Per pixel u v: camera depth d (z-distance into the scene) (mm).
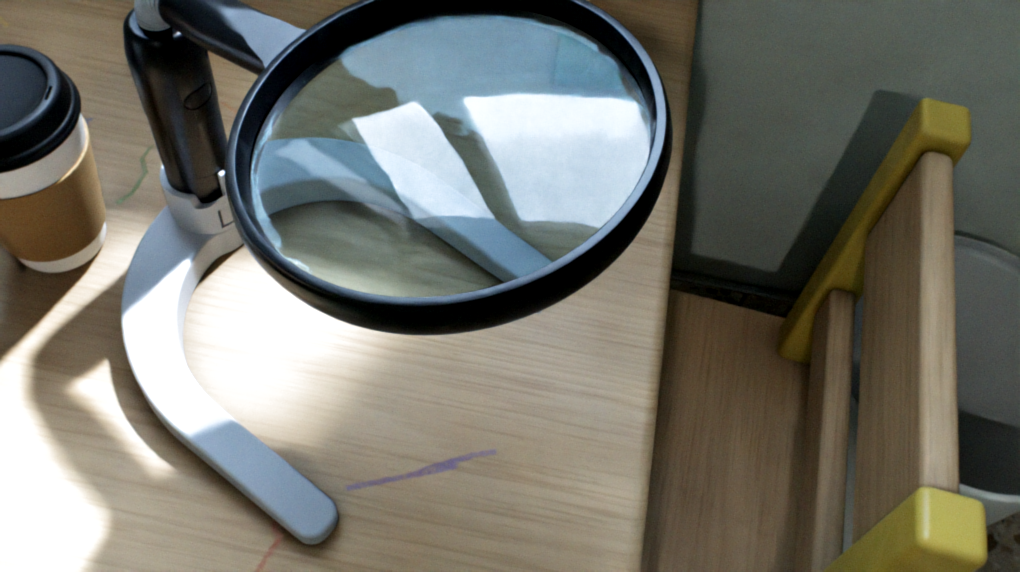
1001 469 885
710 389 726
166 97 402
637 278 510
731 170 898
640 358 483
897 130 822
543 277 269
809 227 944
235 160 309
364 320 276
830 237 951
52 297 472
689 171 909
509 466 444
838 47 763
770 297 1034
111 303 473
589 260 274
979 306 874
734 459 696
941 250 501
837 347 633
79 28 575
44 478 421
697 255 1011
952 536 402
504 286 269
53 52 563
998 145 816
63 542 407
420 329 275
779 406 723
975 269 850
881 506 468
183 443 433
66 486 420
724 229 969
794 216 935
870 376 533
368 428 448
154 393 430
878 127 823
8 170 397
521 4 348
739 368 739
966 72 760
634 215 281
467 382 466
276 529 418
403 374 466
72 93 418
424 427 451
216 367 459
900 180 569
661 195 543
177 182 451
